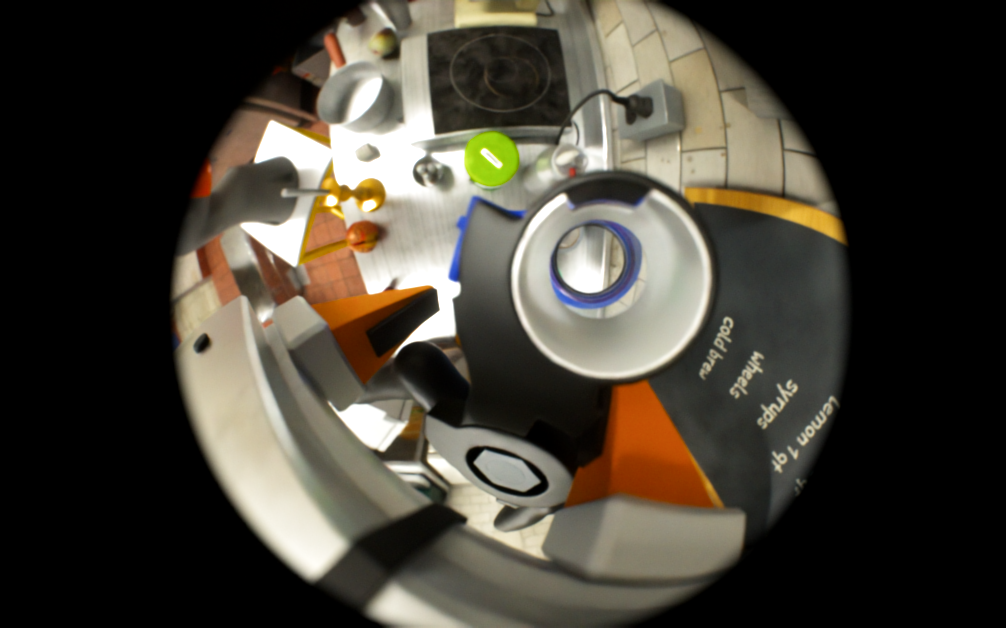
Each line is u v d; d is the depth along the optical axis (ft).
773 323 0.384
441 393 0.191
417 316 0.221
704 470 0.621
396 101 0.988
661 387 1.023
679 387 0.877
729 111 0.316
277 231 1.356
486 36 0.697
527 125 1.081
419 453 3.760
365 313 0.164
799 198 0.211
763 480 0.283
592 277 1.726
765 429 0.362
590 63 0.822
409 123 0.971
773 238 0.342
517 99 0.983
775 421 0.326
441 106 0.944
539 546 3.013
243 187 0.659
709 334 0.685
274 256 3.155
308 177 1.229
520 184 1.453
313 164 1.187
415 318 0.219
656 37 0.340
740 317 0.526
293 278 3.752
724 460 0.521
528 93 0.967
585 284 1.891
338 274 4.163
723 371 0.608
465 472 0.179
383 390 0.218
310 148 1.101
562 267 1.831
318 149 1.134
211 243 2.398
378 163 1.199
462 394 0.199
